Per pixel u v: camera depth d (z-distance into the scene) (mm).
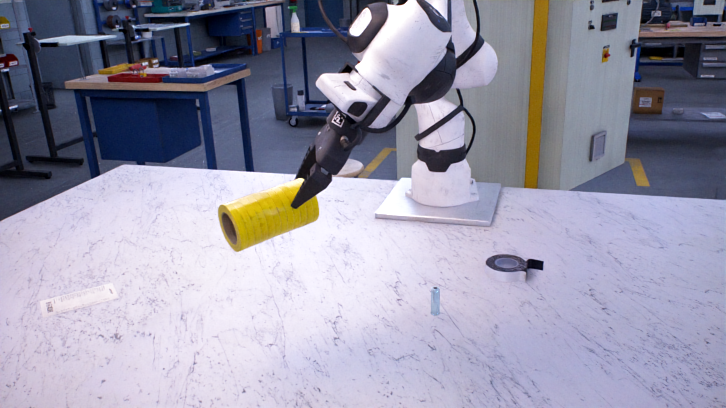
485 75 1406
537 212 1505
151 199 1692
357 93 846
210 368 955
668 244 1311
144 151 3704
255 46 11533
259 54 11622
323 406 863
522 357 954
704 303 1084
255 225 886
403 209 1515
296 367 950
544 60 2696
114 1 8586
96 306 1149
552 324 1037
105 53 5658
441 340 1004
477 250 1316
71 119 6803
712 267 1208
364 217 1514
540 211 1510
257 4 11370
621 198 1573
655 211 1484
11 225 1548
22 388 926
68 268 1305
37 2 8348
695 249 1284
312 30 6243
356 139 851
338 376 925
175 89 3386
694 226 1394
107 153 3784
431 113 1463
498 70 2876
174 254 1352
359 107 846
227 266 1287
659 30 4805
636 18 3639
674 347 964
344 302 1130
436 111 1461
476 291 1151
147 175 1898
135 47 9328
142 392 906
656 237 1346
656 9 4990
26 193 4480
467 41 1384
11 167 4751
